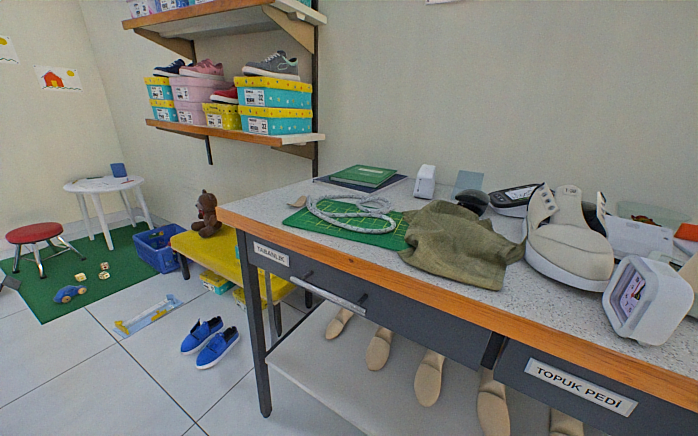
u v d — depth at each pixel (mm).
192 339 1120
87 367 1037
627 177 658
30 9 1610
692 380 250
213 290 1474
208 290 1496
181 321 1278
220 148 1473
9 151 1672
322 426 893
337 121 1034
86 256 1726
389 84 887
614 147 653
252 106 897
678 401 260
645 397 300
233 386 1002
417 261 389
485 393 703
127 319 1270
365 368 792
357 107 972
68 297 1343
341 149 1065
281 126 931
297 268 555
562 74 661
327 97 1024
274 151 1263
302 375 761
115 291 1436
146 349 1126
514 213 624
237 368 1070
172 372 1039
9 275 1509
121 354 1097
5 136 1645
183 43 1285
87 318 1262
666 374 258
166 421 880
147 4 1019
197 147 1586
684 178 609
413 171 939
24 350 1089
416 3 774
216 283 1429
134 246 1874
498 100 745
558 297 357
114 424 864
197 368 1060
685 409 285
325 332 900
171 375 1027
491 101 755
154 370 1042
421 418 672
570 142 693
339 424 902
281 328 1220
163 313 1293
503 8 679
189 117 1106
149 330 1218
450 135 839
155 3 985
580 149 688
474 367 406
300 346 852
